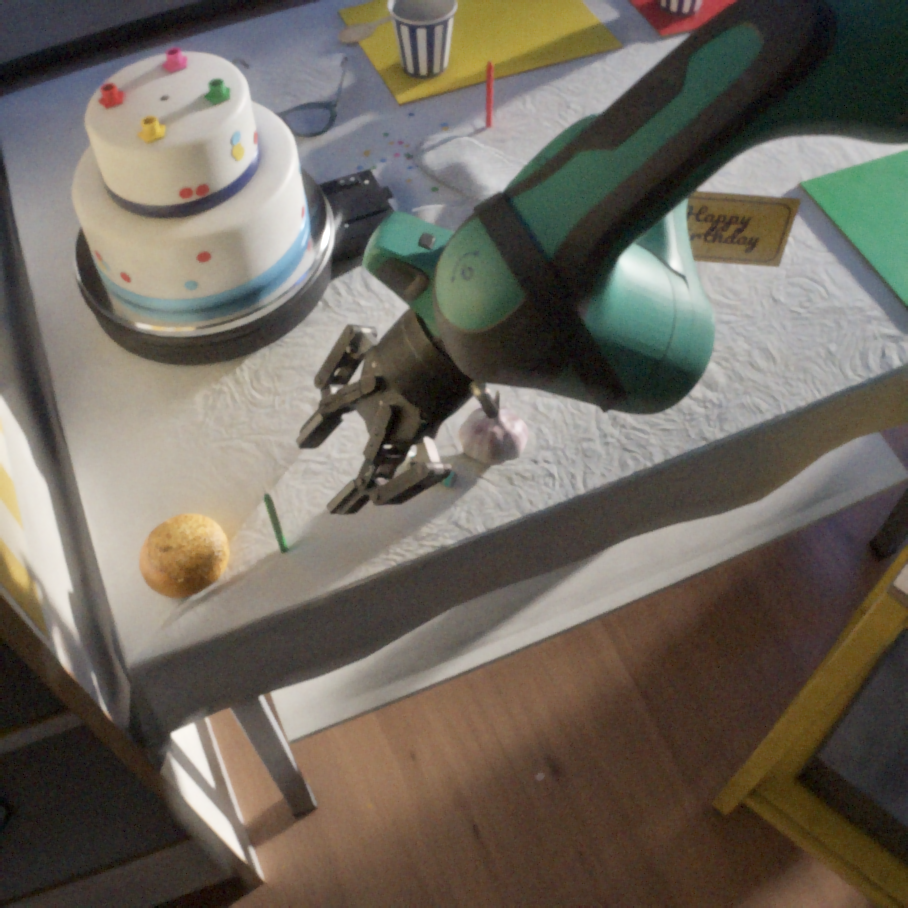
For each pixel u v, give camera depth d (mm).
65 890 1118
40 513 836
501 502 892
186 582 827
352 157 1130
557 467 910
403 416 727
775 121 464
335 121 1165
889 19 443
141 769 912
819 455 1032
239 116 845
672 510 977
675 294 567
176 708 872
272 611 840
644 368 562
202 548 834
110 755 1186
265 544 873
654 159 475
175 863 1203
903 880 1261
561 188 503
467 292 517
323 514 888
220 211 880
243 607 842
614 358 544
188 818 1070
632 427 931
